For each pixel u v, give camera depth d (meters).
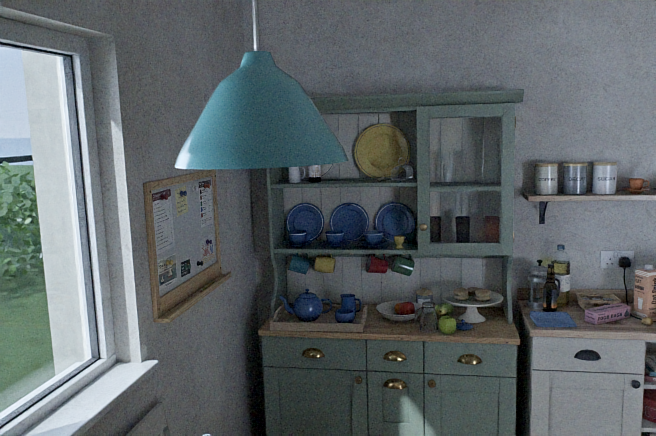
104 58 1.814
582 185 2.693
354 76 2.928
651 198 2.611
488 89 2.825
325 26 2.916
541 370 2.543
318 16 2.915
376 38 2.881
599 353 2.486
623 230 2.814
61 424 1.557
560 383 2.535
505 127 2.579
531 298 2.789
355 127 2.936
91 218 1.845
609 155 2.774
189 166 1.040
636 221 2.797
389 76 2.898
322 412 2.751
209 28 2.547
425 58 2.855
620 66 2.708
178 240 2.217
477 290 2.714
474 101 2.593
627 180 2.777
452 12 2.801
